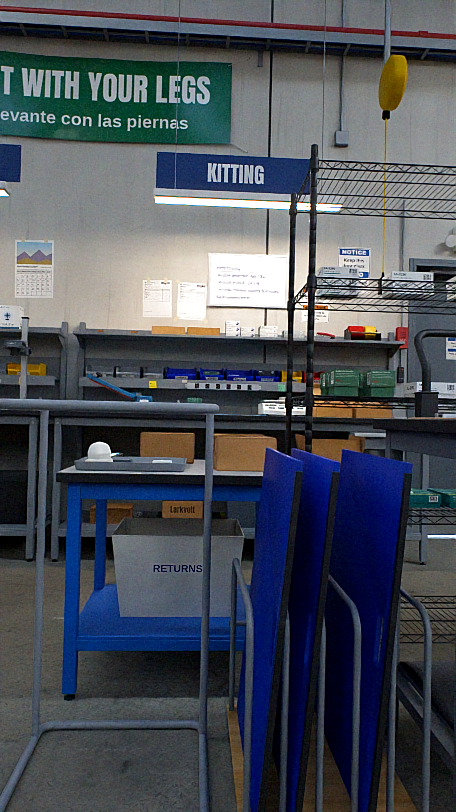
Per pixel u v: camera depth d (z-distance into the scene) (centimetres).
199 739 150.9
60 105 408.0
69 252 408.8
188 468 193.2
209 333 392.5
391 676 114.2
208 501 153.7
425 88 425.9
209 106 415.0
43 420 151.5
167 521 222.0
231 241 415.6
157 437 212.3
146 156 413.1
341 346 415.1
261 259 415.4
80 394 403.4
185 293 412.9
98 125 410.0
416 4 426.6
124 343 409.9
